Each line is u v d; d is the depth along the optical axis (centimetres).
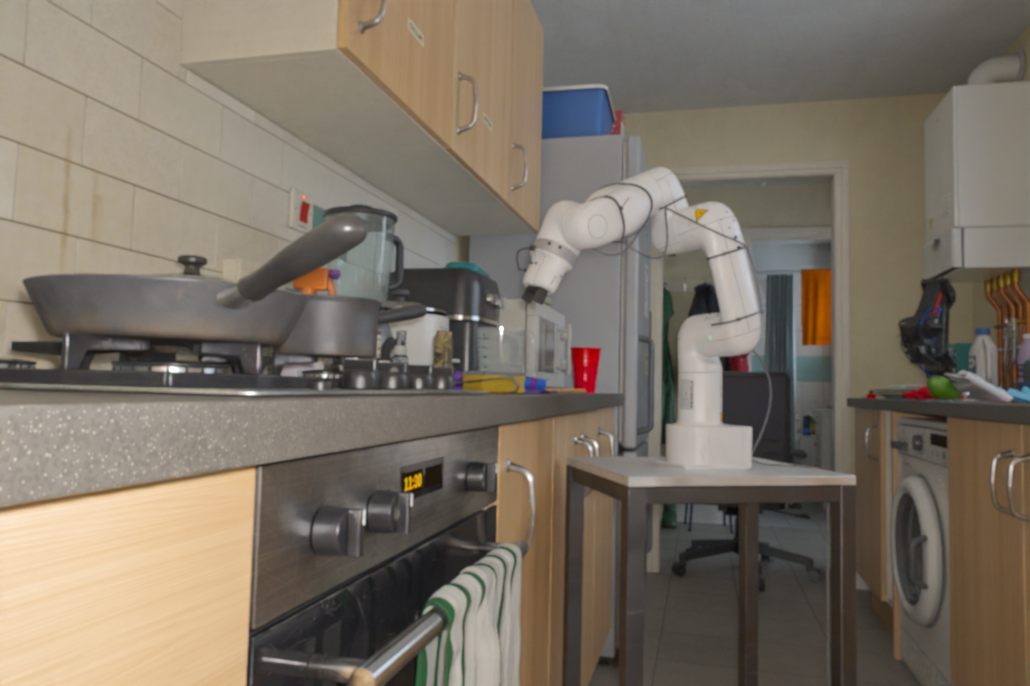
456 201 213.8
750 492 123.2
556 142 261.0
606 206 120.8
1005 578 165.5
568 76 353.1
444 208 222.6
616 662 251.5
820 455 602.9
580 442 168.9
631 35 310.7
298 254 53.1
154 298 58.9
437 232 245.5
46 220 99.6
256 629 52.1
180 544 41.7
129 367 64.8
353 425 55.2
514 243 262.2
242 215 141.8
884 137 366.8
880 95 366.4
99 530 36.1
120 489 37.3
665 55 328.5
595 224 119.5
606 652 244.8
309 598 55.4
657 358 385.0
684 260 538.9
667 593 338.7
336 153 171.8
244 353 67.1
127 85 113.4
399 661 56.7
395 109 143.4
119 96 111.9
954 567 199.0
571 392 175.2
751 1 281.4
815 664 254.2
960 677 193.7
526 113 236.0
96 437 31.8
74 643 34.7
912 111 364.5
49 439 29.5
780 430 352.5
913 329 248.5
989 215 283.8
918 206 360.9
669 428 138.3
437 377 96.9
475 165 184.0
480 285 186.5
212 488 44.4
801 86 358.0
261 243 148.0
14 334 95.1
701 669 247.1
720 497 121.9
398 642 58.4
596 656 207.7
